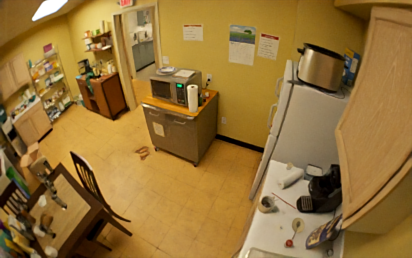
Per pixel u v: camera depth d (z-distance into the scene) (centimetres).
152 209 186.3
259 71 187.5
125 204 187.4
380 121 37.0
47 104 280.1
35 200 95.2
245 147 267.1
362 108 52.2
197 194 205.5
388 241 28.4
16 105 202.7
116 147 263.0
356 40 96.3
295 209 96.8
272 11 138.6
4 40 97.4
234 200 198.8
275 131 121.1
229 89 219.7
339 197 77.3
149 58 545.8
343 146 66.7
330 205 84.2
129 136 284.4
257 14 147.5
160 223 173.1
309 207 92.6
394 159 25.8
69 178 124.5
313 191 80.6
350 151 56.9
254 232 87.5
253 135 247.4
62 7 175.2
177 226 171.8
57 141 266.5
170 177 224.0
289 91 98.9
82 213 100.7
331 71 80.6
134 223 169.4
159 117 206.1
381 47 34.8
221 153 258.4
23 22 103.2
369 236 43.9
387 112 33.0
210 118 222.6
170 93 186.9
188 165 240.5
